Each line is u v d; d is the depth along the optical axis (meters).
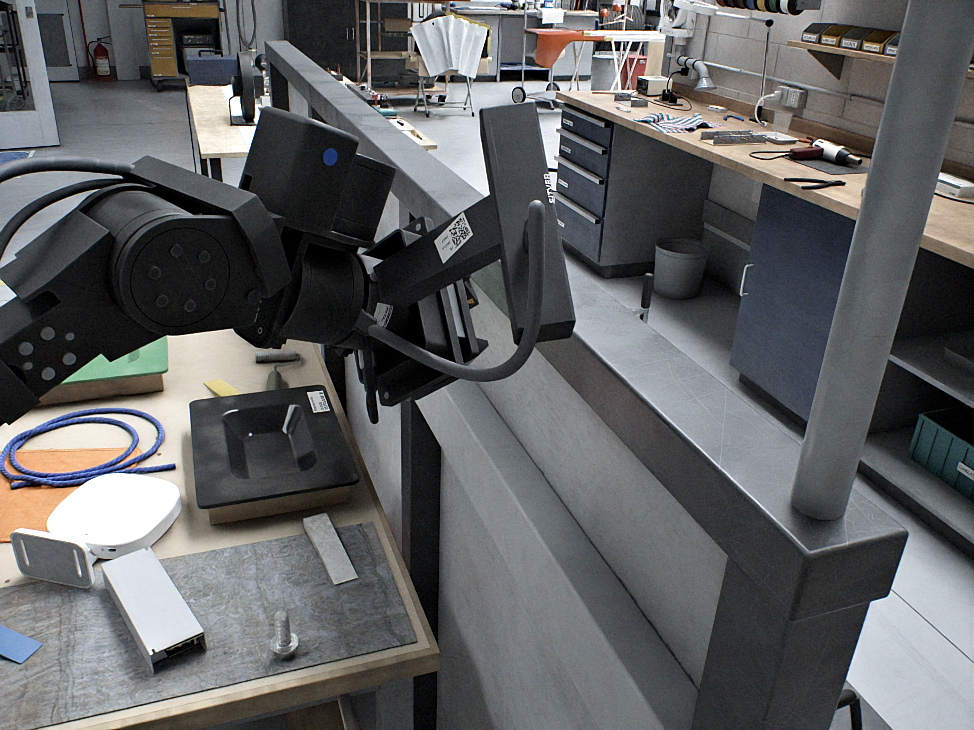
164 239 0.374
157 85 9.447
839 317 0.343
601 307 0.594
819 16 3.609
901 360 2.633
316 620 0.988
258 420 1.334
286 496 1.164
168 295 0.385
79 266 0.368
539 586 0.686
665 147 4.300
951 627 2.228
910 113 0.300
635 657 0.562
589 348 0.533
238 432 1.313
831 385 0.353
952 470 2.652
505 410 0.836
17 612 0.979
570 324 0.400
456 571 1.093
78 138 7.164
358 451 1.326
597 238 4.428
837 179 2.972
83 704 0.866
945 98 0.295
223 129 3.534
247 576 1.052
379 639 0.965
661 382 0.493
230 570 1.060
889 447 2.871
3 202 5.391
